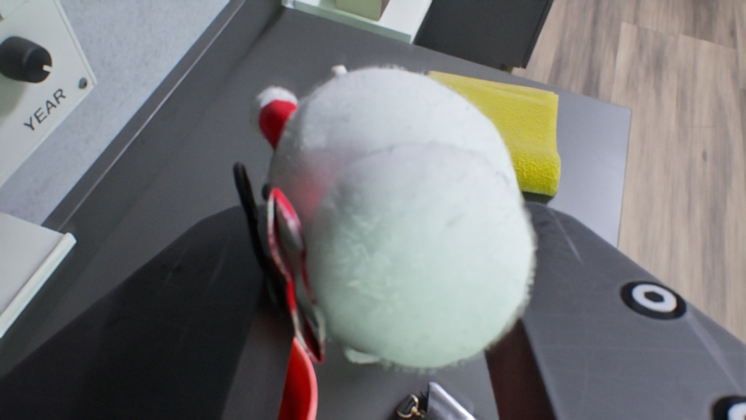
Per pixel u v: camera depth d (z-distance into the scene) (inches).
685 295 60.00
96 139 17.16
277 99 4.74
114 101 17.40
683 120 75.29
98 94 16.57
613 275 3.16
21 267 12.26
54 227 15.93
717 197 68.16
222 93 22.64
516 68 78.25
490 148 2.84
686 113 76.11
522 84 24.55
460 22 70.28
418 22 28.98
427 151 2.02
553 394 2.40
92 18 15.32
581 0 88.74
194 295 3.06
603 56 81.41
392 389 16.53
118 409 2.38
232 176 20.36
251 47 24.32
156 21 18.16
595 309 2.90
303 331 2.43
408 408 16.01
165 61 19.40
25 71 12.08
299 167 2.61
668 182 68.83
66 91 14.39
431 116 2.68
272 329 3.36
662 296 2.96
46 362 2.64
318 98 2.81
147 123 18.46
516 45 70.24
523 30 68.21
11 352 15.67
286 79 23.42
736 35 87.05
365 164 2.09
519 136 22.28
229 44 22.26
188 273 3.24
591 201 21.20
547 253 3.36
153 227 18.88
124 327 2.84
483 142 2.80
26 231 12.76
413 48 25.25
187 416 2.33
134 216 19.05
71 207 16.35
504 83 24.48
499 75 24.75
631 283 3.08
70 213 16.24
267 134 4.53
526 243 2.03
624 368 2.53
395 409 16.22
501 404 3.39
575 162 22.25
